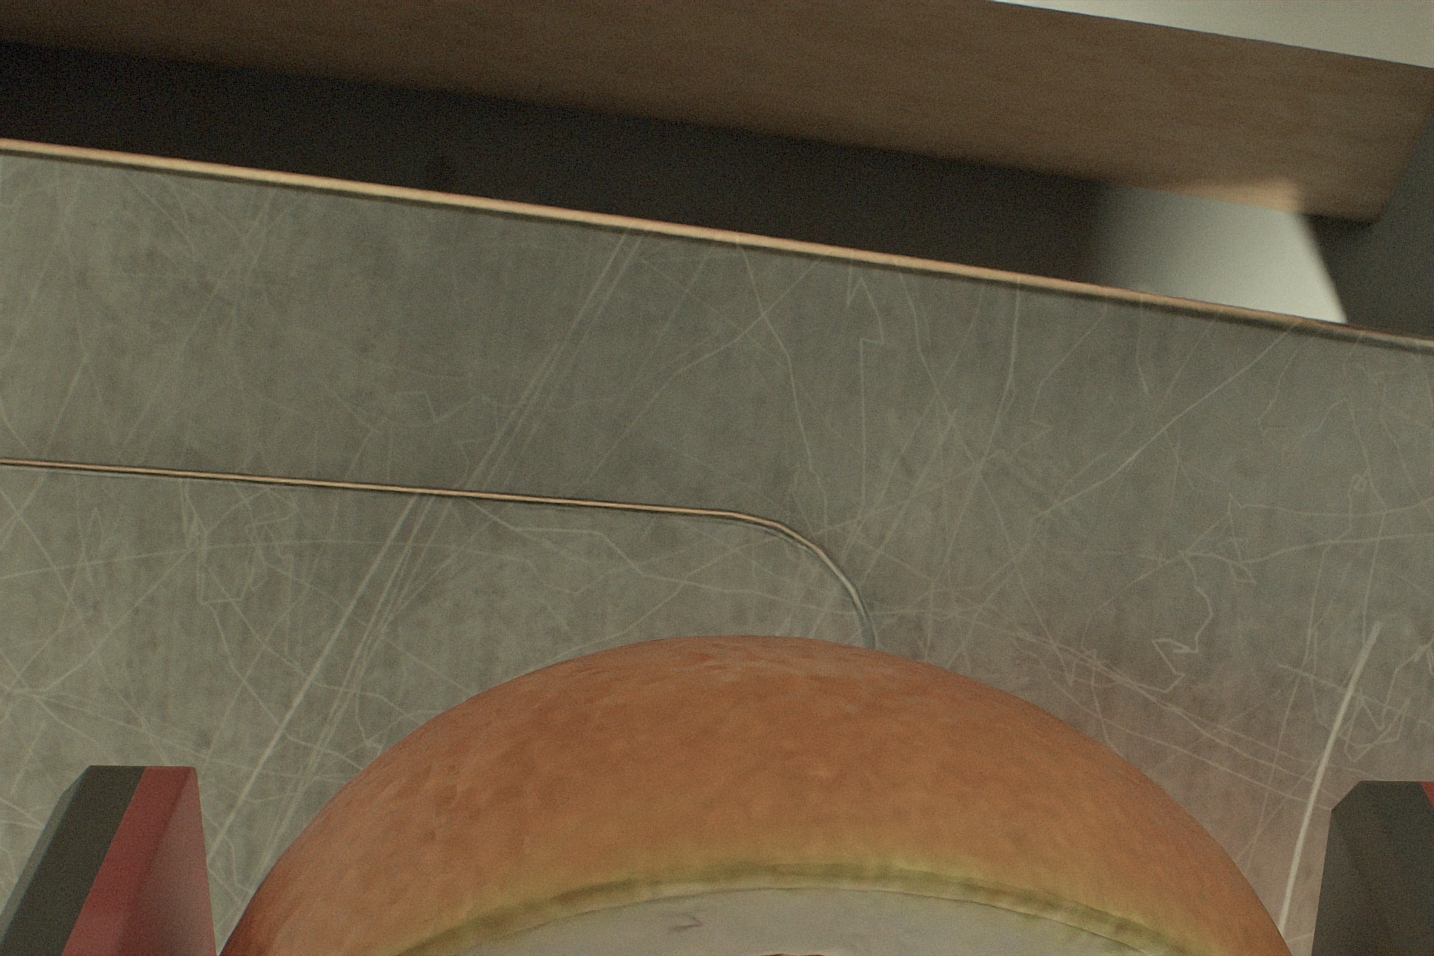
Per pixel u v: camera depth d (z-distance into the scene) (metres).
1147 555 0.372
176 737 0.348
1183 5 0.273
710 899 0.152
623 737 0.158
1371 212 0.660
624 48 0.580
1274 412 0.372
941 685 0.172
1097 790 0.168
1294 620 0.373
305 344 0.369
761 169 0.677
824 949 0.156
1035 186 0.679
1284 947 0.178
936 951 0.159
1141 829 0.168
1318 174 0.617
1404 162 0.588
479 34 0.584
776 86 0.603
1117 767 0.175
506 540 0.349
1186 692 0.373
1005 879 0.157
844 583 0.350
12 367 0.368
